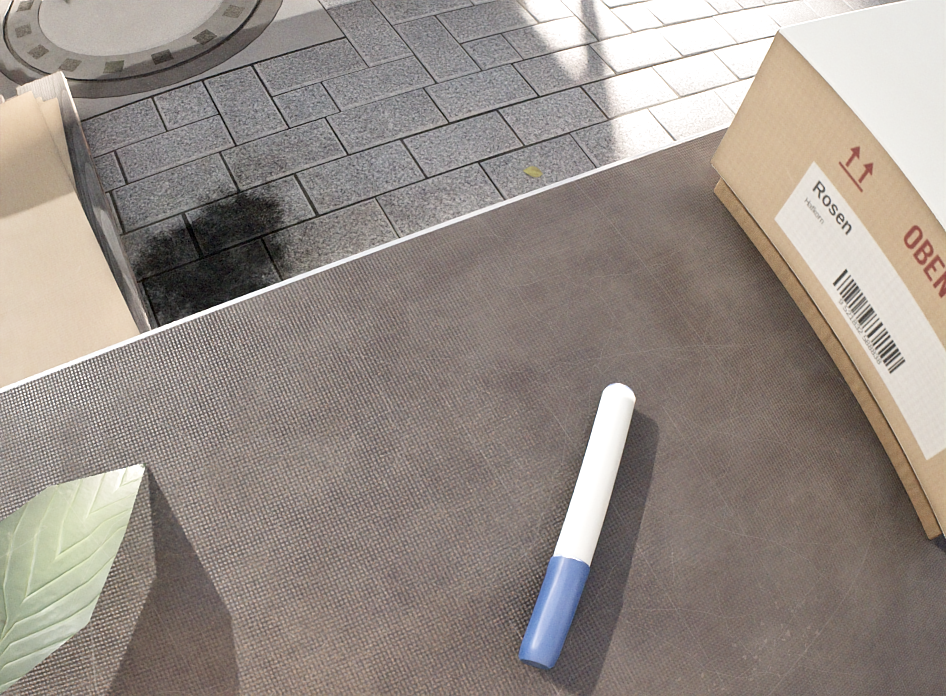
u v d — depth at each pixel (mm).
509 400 351
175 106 1515
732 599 296
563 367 357
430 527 325
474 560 316
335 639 304
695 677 281
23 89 1368
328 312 377
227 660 301
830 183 303
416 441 344
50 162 1242
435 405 352
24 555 289
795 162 322
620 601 302
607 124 1453
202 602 313
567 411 346
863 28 299
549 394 351
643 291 375
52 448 350
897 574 288
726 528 313
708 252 385
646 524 318
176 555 324
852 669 269
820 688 268
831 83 277
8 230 1179
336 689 293
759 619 290
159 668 300
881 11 309
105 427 354
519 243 392
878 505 307
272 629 307
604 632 296
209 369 366
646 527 317
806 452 326
